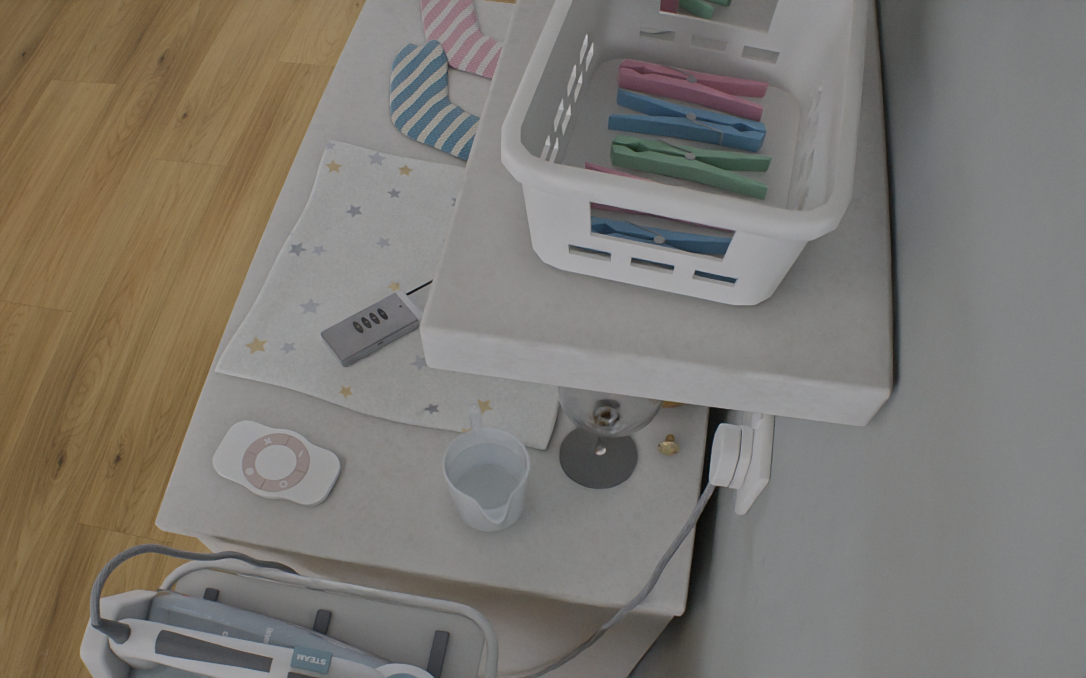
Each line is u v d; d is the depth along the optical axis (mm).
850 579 428
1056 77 283
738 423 866
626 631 996
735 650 668
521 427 909
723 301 422
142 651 648
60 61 2351
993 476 292
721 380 418
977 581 287
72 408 1841
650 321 422
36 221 2079
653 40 485
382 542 853
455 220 448
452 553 850
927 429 364
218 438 901
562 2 405
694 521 805
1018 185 307
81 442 1804
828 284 434
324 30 2401
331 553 847
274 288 983
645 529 864
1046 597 238
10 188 2129
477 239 442
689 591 982
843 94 383
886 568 380
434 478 886
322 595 822
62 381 1871
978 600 283
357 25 1195
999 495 284
